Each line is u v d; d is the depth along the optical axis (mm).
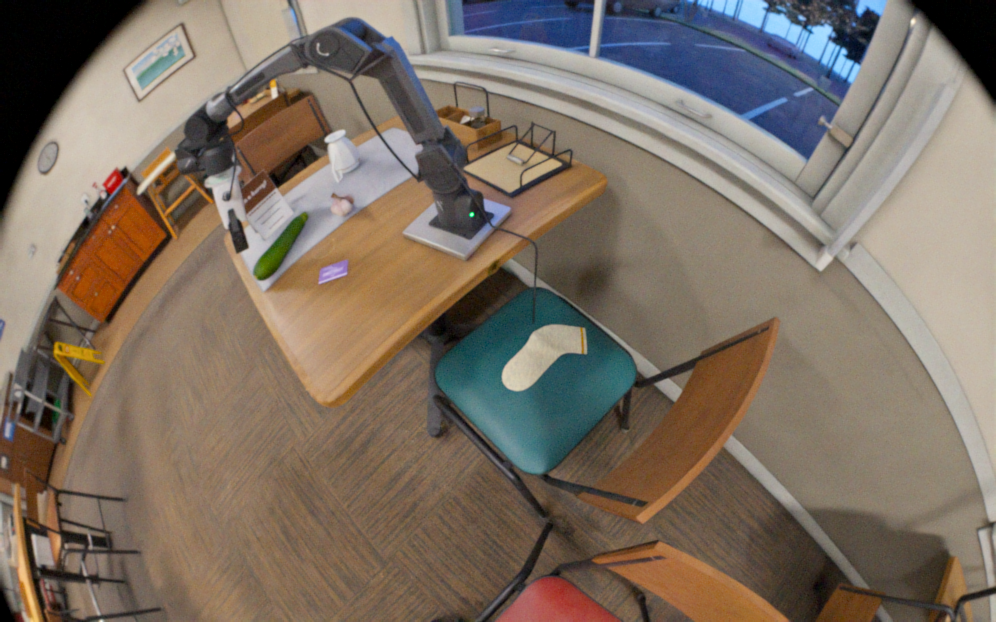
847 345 531
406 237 583
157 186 1384
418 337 1280
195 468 1149
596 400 782
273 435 1216
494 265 575
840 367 580
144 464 1131
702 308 837
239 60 1183
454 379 798
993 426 207
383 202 629
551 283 1309
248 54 1087
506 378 783
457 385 793
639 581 452
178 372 1322
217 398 1270
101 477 1062
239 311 1438
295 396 1275
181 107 1076
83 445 1120
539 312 854
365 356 504
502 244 577
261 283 563
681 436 440
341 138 584
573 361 802
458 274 554
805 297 557
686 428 448
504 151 677
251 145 734
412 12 498
